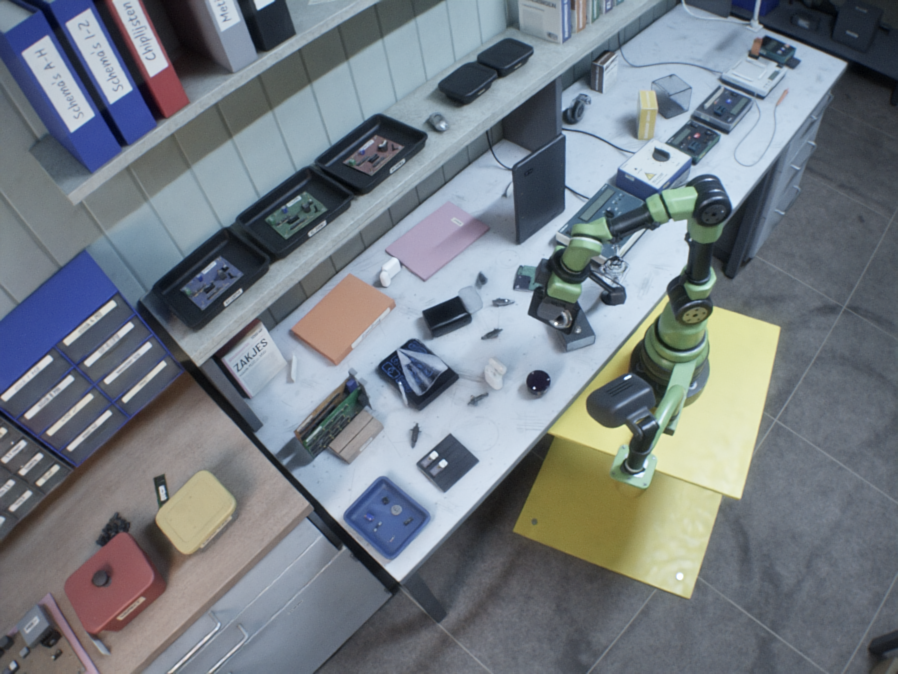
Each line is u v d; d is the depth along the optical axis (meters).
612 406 0.837
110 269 1.092
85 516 1.152
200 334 1.091
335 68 1.221
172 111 0.821
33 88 0.684
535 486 1.955
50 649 0.993
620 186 1.577
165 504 1.074
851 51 2.757
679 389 1.022
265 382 1.408
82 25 0.662
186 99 0.827
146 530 1.119
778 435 1.919
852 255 2.262
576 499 1.910
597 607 1.727
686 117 1.717
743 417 1.287
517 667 1.668
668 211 0.934
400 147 1.282
